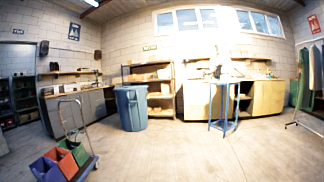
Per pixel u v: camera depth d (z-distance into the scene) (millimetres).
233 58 2175
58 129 1369
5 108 988
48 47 1394
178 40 2511
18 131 1123
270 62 1735
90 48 2811
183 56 2595
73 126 1723
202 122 2116
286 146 643
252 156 832
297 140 574
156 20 2683
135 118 1907
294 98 1448
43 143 1131
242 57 1952
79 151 796
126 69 3095
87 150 1273
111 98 3210
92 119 2272
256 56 1875
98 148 1365
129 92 1802
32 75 2028
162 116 2469
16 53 1339
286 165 411
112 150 1350
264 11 1593
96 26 2940
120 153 1292
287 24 1297
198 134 1666
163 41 2620
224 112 1894
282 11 1241
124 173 925
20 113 1596
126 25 2892
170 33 2530
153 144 1516
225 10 2033
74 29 2122
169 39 2574
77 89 2043
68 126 1604
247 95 1940
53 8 1267
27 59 1894
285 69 1683
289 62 1577
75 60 2345
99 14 2531
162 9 2531
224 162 916
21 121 1498
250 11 1828
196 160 1066
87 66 2794
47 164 471
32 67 2178
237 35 2060
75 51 2308
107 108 3435
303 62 555
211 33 2291
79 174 643
